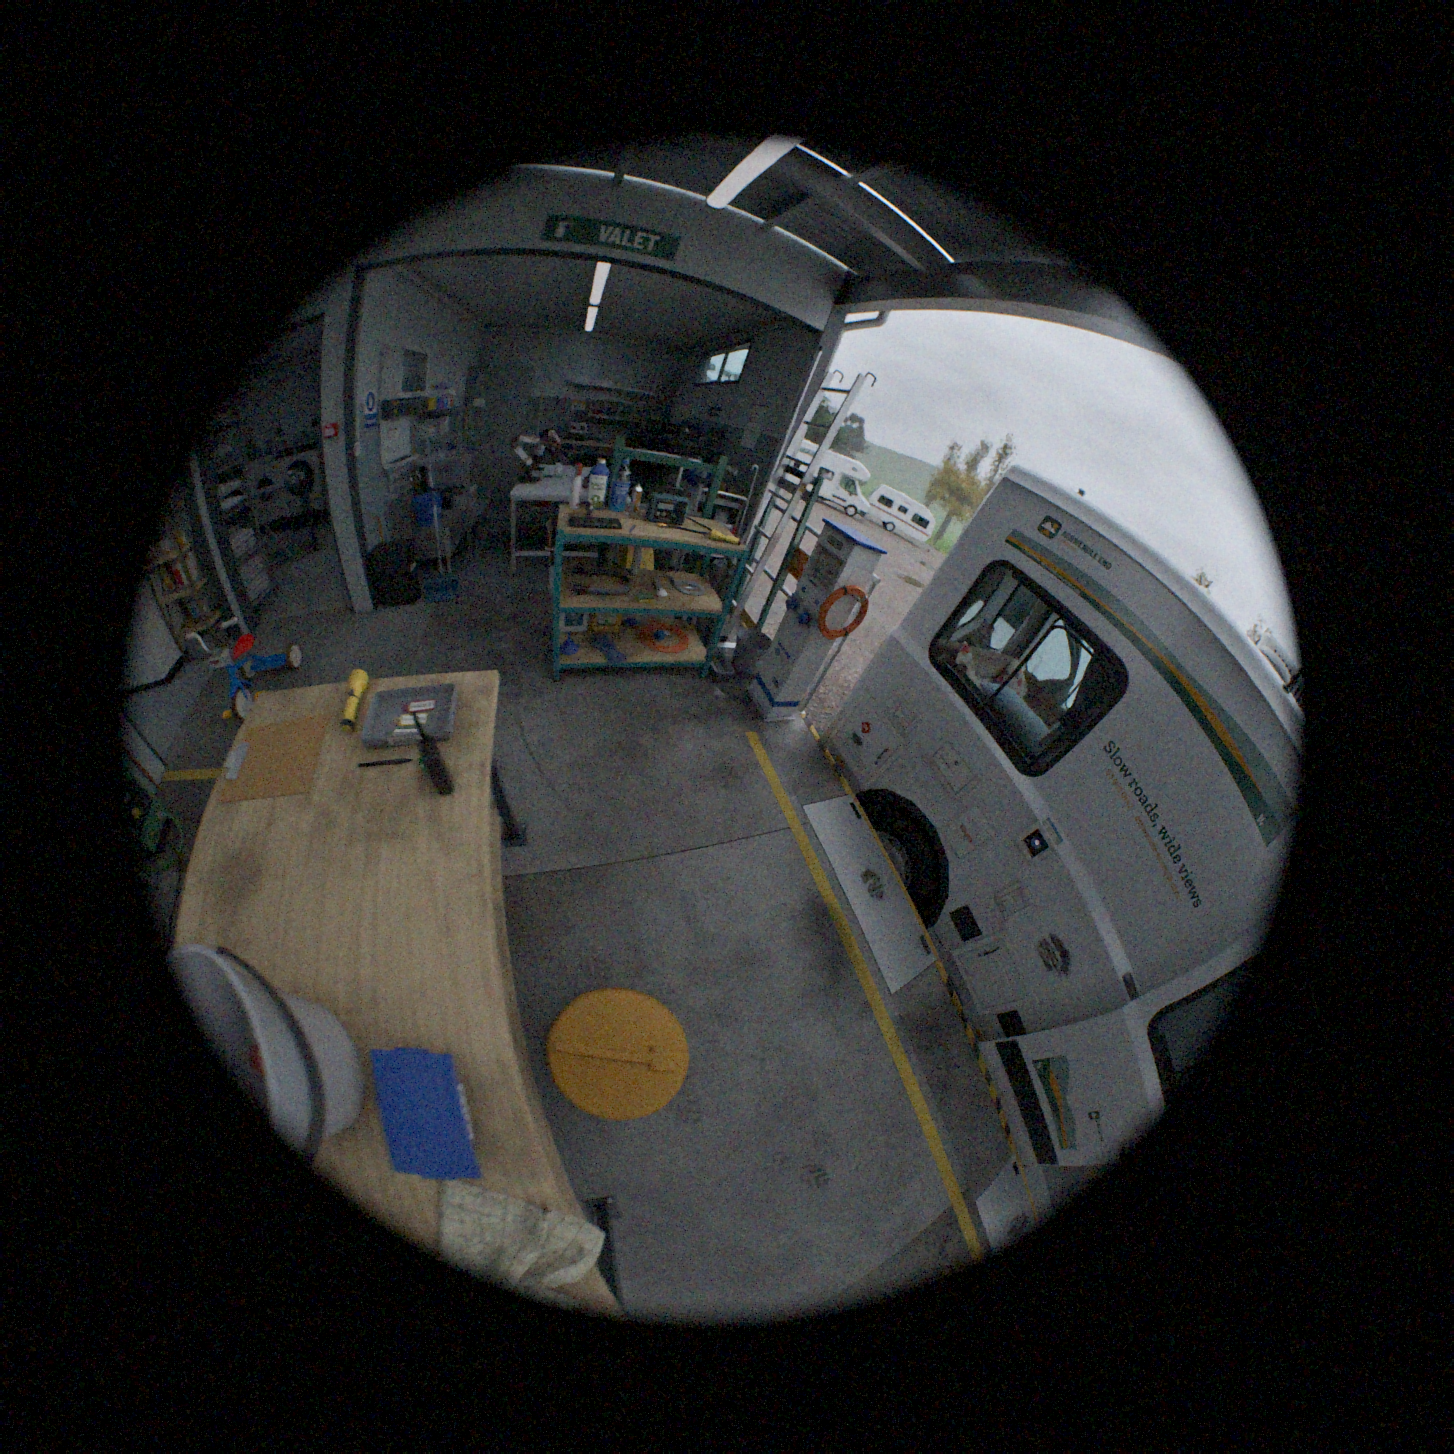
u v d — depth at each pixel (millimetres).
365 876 408
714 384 2854
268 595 1583
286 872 329
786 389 1892
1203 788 469
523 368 2681
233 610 1064
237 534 953
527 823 1356
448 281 916
